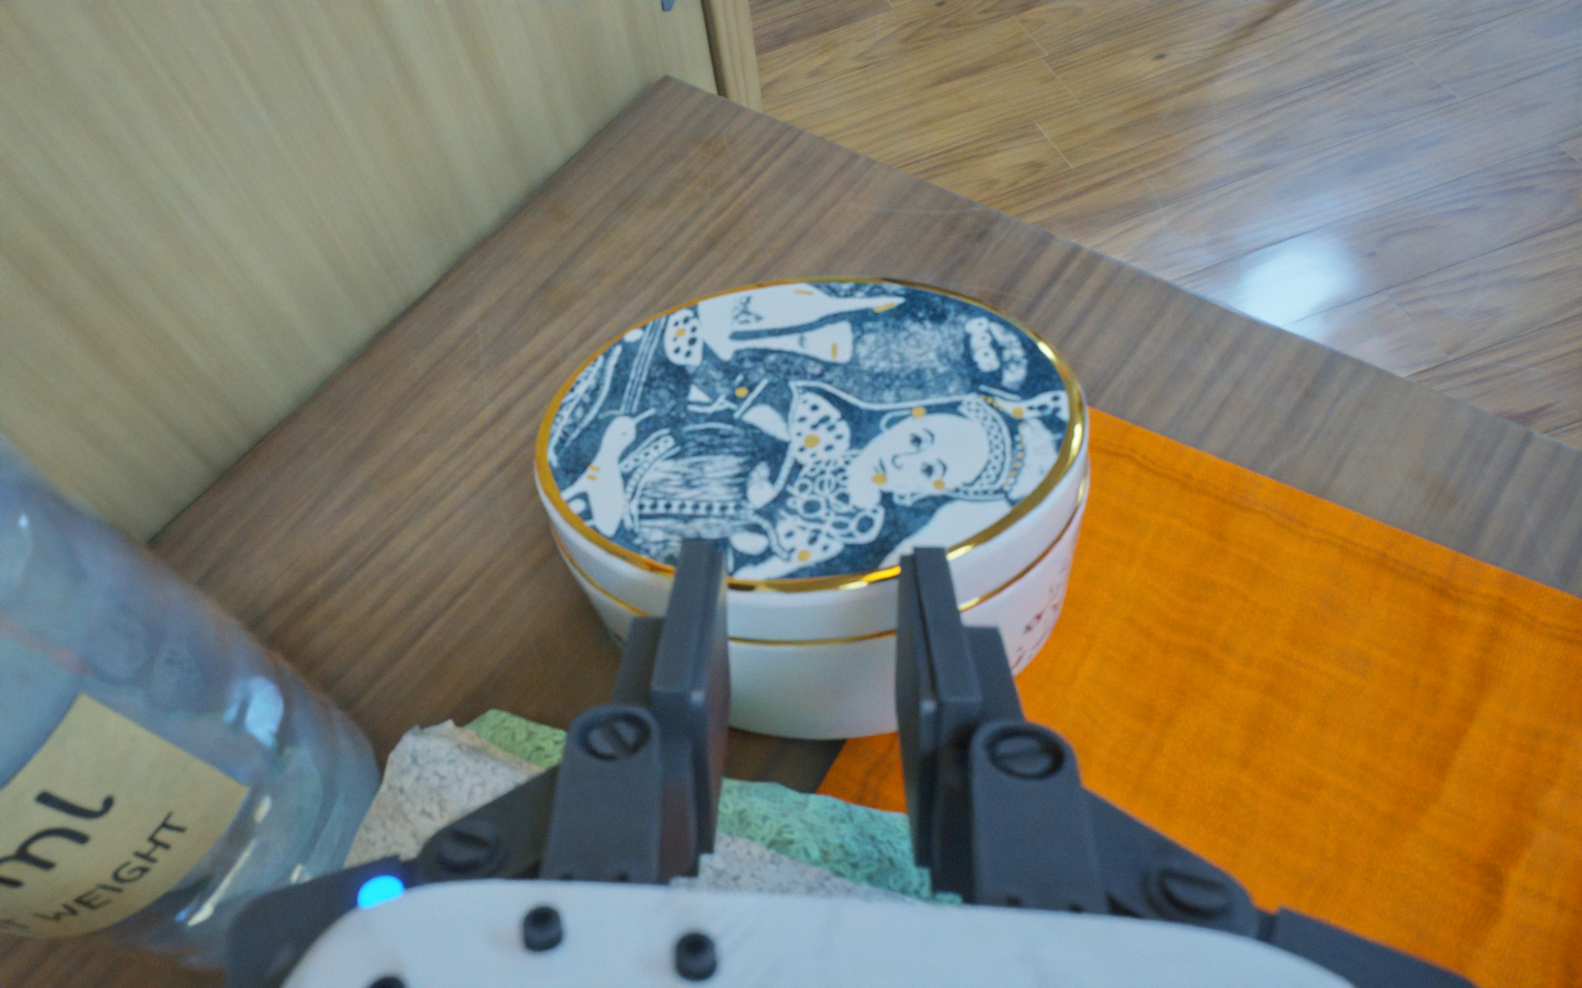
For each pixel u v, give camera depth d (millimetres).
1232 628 238
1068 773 123
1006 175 1326
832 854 203
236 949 116
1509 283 1110
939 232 322
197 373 303
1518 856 203
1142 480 262
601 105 380
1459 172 1202
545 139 366
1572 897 199
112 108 251
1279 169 1252
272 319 314
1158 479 262
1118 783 224
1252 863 211
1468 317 1096
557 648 267
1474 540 241
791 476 200
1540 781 210
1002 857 112
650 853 115
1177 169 1281
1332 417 264
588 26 357
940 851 134
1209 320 287
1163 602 244
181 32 255
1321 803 215
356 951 98
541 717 257
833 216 334
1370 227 1182
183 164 271
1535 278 1108
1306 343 277
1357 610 235
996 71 1437
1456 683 223
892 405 205
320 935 117
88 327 271
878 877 199
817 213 336
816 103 1467
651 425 214
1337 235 1184
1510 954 195
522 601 276
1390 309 1118
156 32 250
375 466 311
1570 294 1090
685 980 91
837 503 195
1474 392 1048
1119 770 225
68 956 245
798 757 241
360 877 124
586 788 125
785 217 337
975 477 192
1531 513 242
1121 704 233
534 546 285
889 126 1415
